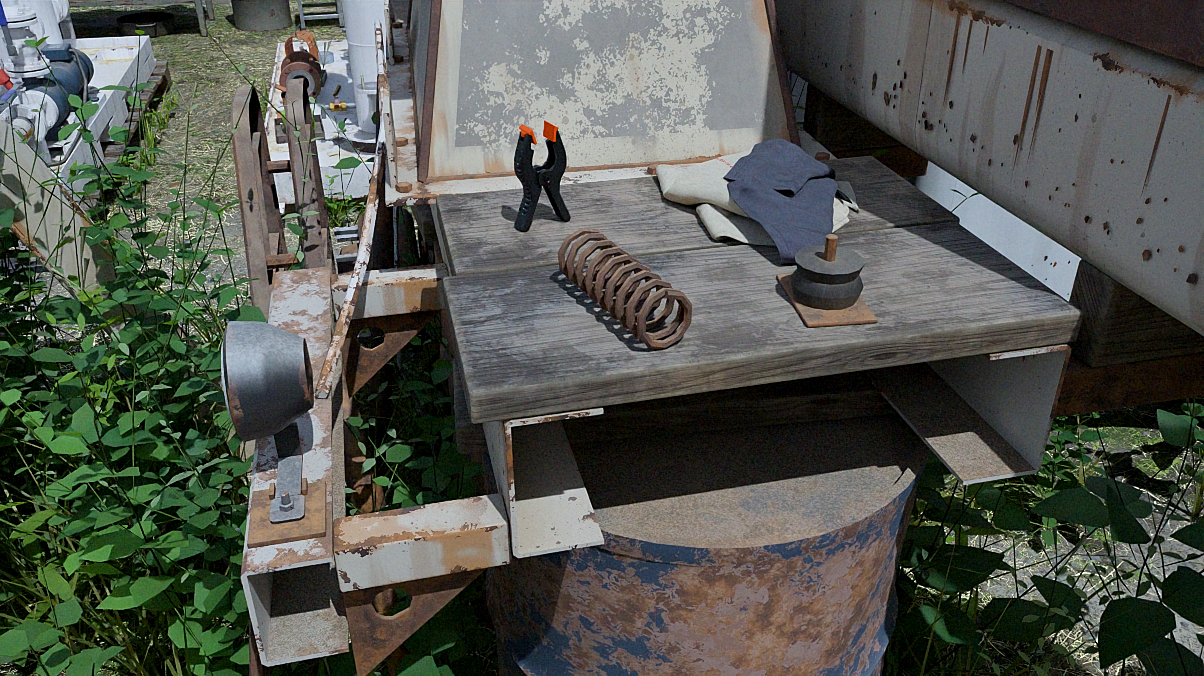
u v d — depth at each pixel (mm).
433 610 1015
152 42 6642
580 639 1168
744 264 1078
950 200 1880
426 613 1014
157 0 6599
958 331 955
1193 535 1498
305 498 975
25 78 3856
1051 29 1034
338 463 1224
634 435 1202
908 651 1793
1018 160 1103
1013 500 2476
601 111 1393
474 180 1368
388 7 1875
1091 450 2654
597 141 1398
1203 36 834
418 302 1427
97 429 1718
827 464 1178
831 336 941
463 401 1204
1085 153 998
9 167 1981
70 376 1832
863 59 1413
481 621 2135
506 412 879
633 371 891
